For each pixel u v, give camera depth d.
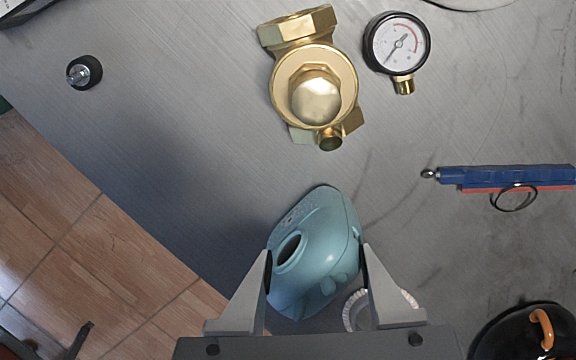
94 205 1.331
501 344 0.384
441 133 0.343
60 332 1.540
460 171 0.344
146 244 1.381
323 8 0.266
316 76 0.228
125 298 1.465
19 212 1.346
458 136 0.344
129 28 0.315
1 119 1.226
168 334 1.523
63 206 1.334
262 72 0.327
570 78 0.324
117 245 1.384
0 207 1.341
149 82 0.330
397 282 0.396
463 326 0.418
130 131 0.345
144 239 1.374
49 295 1.473
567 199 0.365
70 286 1.453
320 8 0.291
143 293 1.455
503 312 0.412
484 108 0.335
